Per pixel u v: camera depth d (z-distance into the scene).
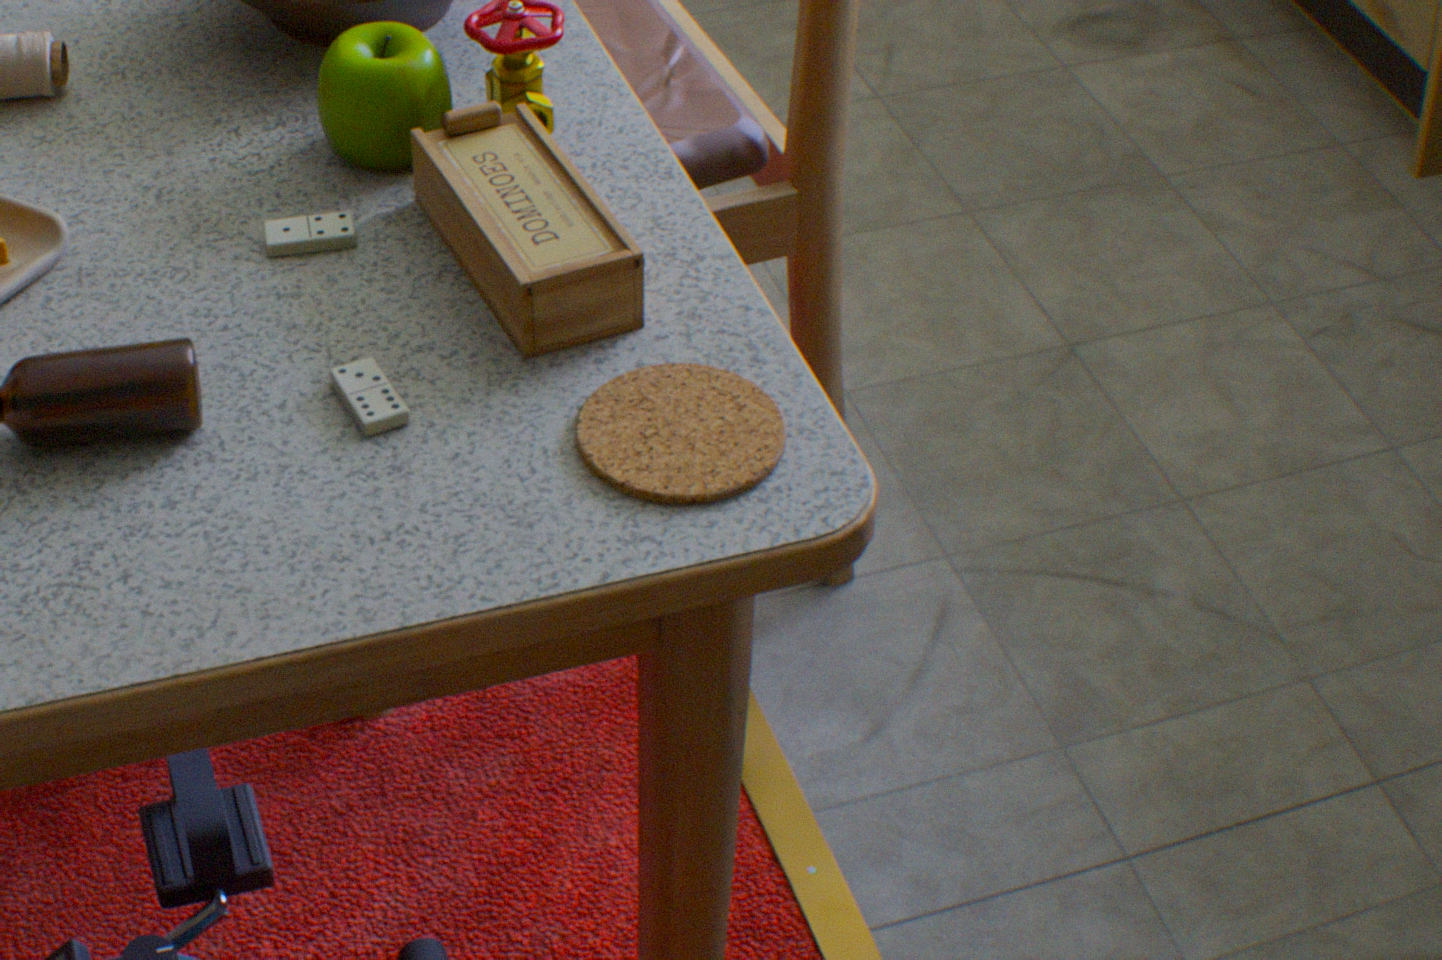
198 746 1.153
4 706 1.026
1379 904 1.747
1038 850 1.837
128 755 1.147
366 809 1.948
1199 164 2.551
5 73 1.390
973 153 2.599
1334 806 1.831
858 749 1.942
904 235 2.489
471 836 1.915
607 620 1.060
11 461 1.153
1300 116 2.613
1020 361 2.310
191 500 1.119
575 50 1.402
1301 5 2.779
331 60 1.291
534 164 1.234
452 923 1.848
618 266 1.160
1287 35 2.754
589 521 1.083
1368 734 1.885
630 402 1.136
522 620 1.048
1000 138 2.619
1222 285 2.377
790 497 1.082
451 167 1.239
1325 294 2.351
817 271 1.863
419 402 1.159
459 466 1.120
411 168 1.318
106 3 1.497
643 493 1.087
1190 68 2.708
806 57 1.741
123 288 1.255
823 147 1.788
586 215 1.195
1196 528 2.102
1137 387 2.263
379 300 1.226
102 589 1.077
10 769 1.137
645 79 1.873
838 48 1.734
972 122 2.648
